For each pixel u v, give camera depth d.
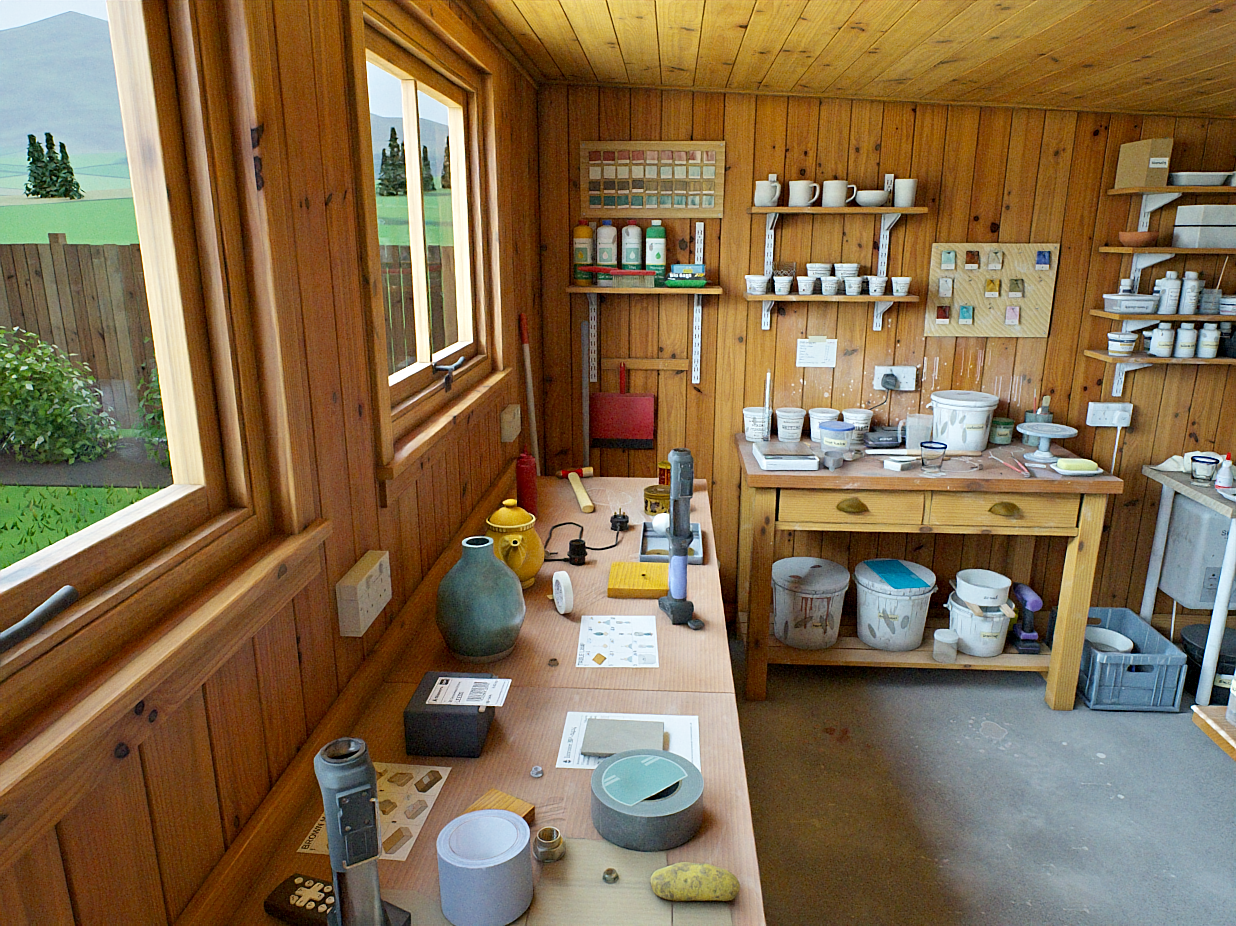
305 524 1.144
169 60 0.922
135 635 0.833
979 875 2.203
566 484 2.615
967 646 3.088
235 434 1.036
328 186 1.231
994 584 3.161
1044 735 2.821
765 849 2.293
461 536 1.990
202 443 1.000
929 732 2.836
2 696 0.667
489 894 0.923
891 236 3.127
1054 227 3.088
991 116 3.002
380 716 1.355
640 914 0.959
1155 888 2.161
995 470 2.828
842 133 3.043
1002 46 2.153
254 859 1.005
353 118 1.311
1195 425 3.247
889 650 3.115
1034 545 3.407
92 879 0.747
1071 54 2.194
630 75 2.856
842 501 2.813
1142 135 2.992
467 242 2.288
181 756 0.881
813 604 3.059
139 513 0.903
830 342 3.237
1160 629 3.455
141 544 0.888
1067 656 2.913
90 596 0.800
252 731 1.032
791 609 3.099
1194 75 2.349
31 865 0.674
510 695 1.418
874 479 2.755
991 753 2.722
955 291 3.153
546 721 1.343
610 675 1.484
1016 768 2.646
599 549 2.068
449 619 1.488
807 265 3.096
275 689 1.091
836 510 2.825
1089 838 2.340
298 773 1.122
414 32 1.685
